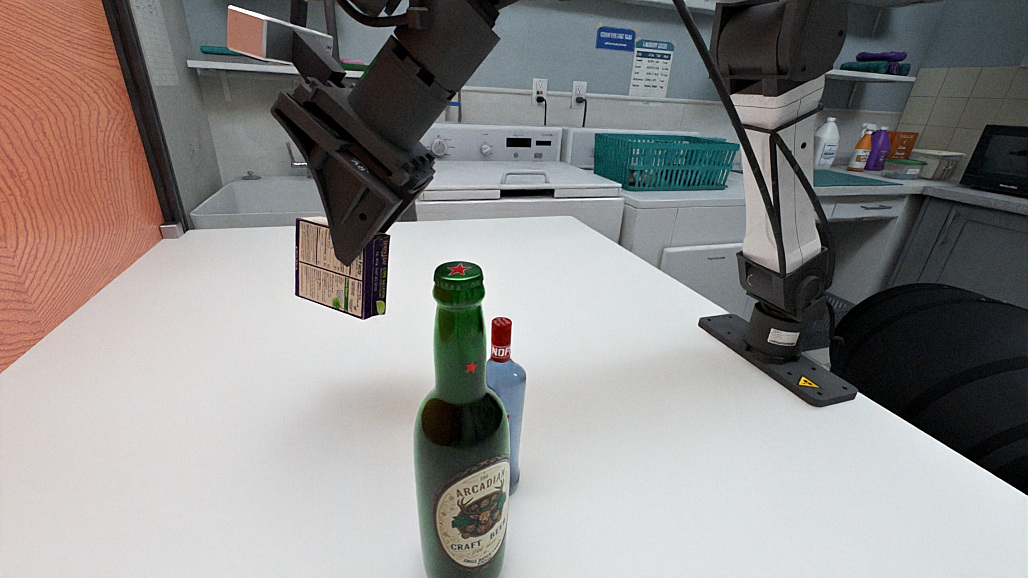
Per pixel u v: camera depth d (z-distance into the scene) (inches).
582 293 29.07
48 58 23.11
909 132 101.61
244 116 65.76
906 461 16.60
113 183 28.09
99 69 27.70
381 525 13.03
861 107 102.58
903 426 18.45
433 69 11.48
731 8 16.00
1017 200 74.17
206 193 61.11
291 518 13.08
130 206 29.88
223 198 59.30
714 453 16.44
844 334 68.93
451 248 35.81
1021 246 73.37
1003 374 45.06
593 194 56.60
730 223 63.19
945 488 15.49
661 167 61.72
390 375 19.76
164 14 52.54
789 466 16.05
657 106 86.21
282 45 11.56
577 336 23.86
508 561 12.24
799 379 20.48
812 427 18.08
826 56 14.48
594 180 58.71
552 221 45.05
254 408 17.32
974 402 44.99
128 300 24.83
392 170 12.16
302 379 19.15
